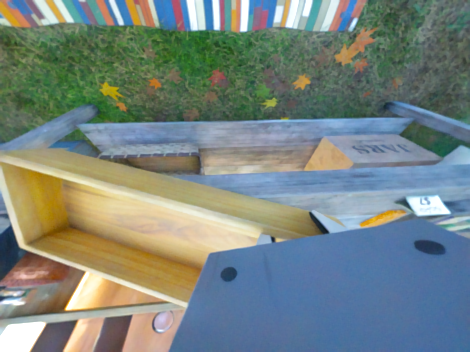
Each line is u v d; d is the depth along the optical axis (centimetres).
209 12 53.8
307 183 37.5
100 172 14.0
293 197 30.2
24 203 16.8
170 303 44.5
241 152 84.7
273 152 86.6
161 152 67.4
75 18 52.8
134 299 67.0
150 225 18.7
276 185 36.8
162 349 56.2
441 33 63.6
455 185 32.3
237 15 54.9
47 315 42.2
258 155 87.7
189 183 15.7
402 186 31.9
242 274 5.7
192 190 14.1
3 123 80.6
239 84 73.8
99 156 62.1
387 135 80.5
